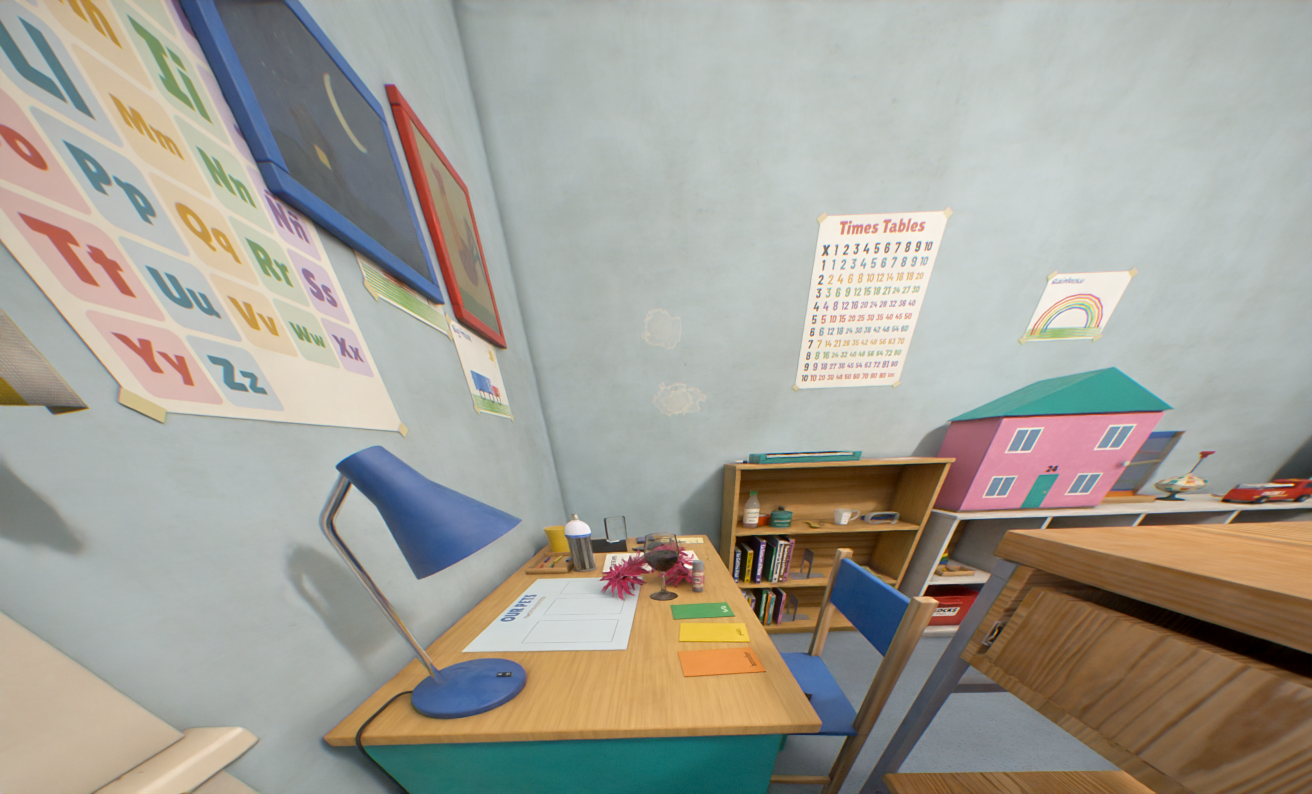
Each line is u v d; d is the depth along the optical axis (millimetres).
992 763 1119
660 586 909
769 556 1723
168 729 313
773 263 1235
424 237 752
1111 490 1619
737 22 951
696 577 835
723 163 1098
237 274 402
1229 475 1700
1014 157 1098
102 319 300
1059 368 1431
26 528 260
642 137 1066
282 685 427
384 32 664
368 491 335
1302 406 1524
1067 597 325
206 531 363
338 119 529
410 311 691
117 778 284
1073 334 1364
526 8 935
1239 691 225
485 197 1057
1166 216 1178
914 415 1528
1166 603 259
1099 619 297
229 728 334
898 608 629
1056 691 332
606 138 1066
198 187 371
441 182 794
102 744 276
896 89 1019
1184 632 370
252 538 404
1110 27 962
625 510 1769
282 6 453
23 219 265
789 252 1219
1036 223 1184
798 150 1084
